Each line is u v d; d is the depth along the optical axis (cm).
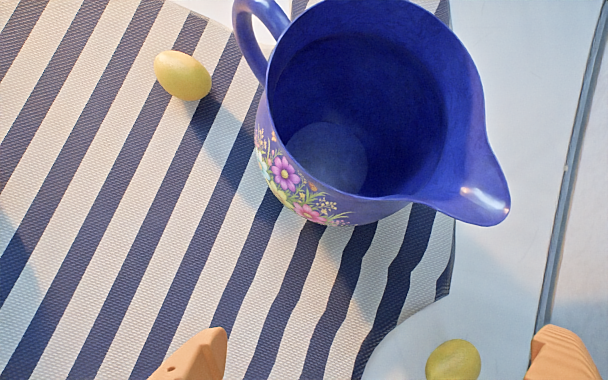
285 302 28.7
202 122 30.3
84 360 26.6
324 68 27.1
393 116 28.5
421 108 25.9
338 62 26.7
